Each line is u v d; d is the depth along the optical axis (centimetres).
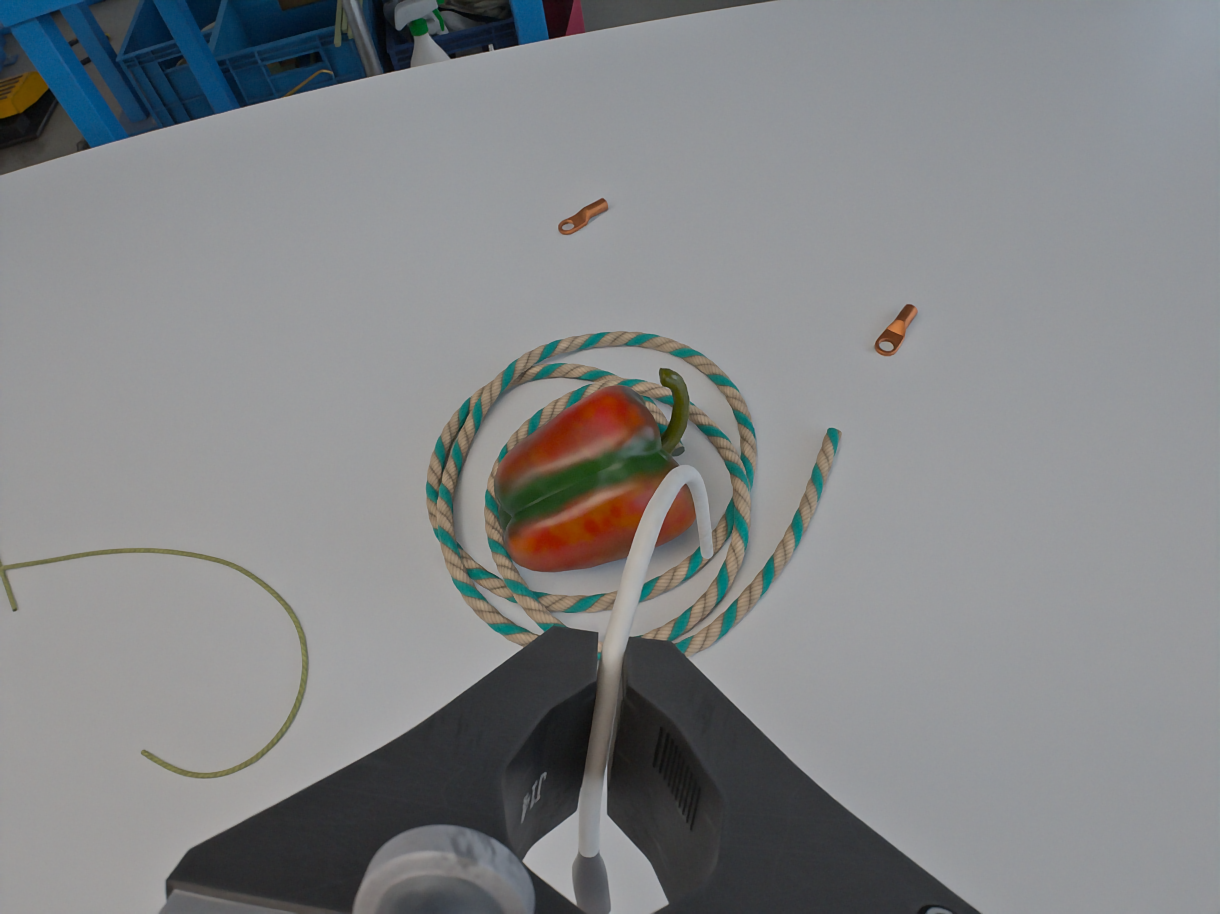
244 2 161.2
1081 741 31.4
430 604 38.1
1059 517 37.0
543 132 57.3
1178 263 44.8
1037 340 42.8
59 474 44.9
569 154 55.6
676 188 52.4
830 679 34.2
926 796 31.1
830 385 42.6
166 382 47.9
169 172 60.5
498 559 37.6
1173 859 28.5
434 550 39.6
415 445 43.2
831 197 50.5
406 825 8.5
